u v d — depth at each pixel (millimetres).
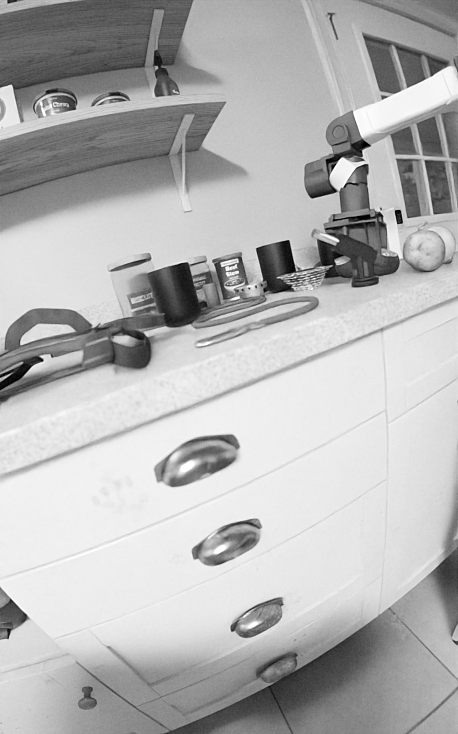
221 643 426
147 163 728
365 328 331
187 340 387
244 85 754
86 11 414
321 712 486
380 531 484
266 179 848
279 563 407
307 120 845
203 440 313
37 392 342
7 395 361
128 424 261
